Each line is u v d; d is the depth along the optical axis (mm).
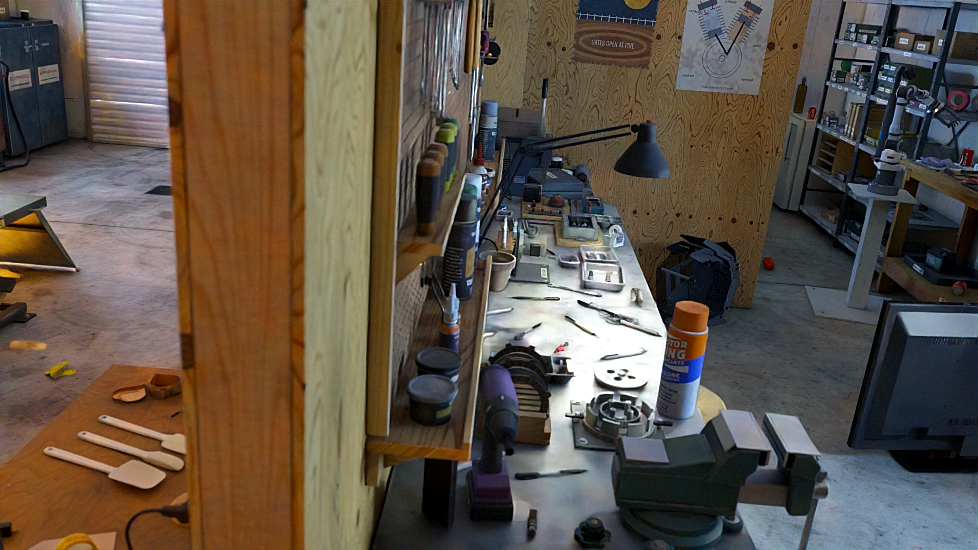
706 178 4713
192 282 723
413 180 1266
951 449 3422
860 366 4309
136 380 1747
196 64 659
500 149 3243
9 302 4238
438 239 1127
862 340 4651
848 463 3378
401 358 1312
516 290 2435
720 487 1353
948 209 5648
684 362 1726
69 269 4734
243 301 727
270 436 771
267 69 658
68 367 3633
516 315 2252
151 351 3841
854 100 7358
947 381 3245
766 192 4727
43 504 1337
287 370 748
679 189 4741
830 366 4279
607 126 4636
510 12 3336
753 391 3935
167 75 663
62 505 1338
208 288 724
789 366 4239
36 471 1419
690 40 4463
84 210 5817
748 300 4951
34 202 4080
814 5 7301
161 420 1605
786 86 4526
